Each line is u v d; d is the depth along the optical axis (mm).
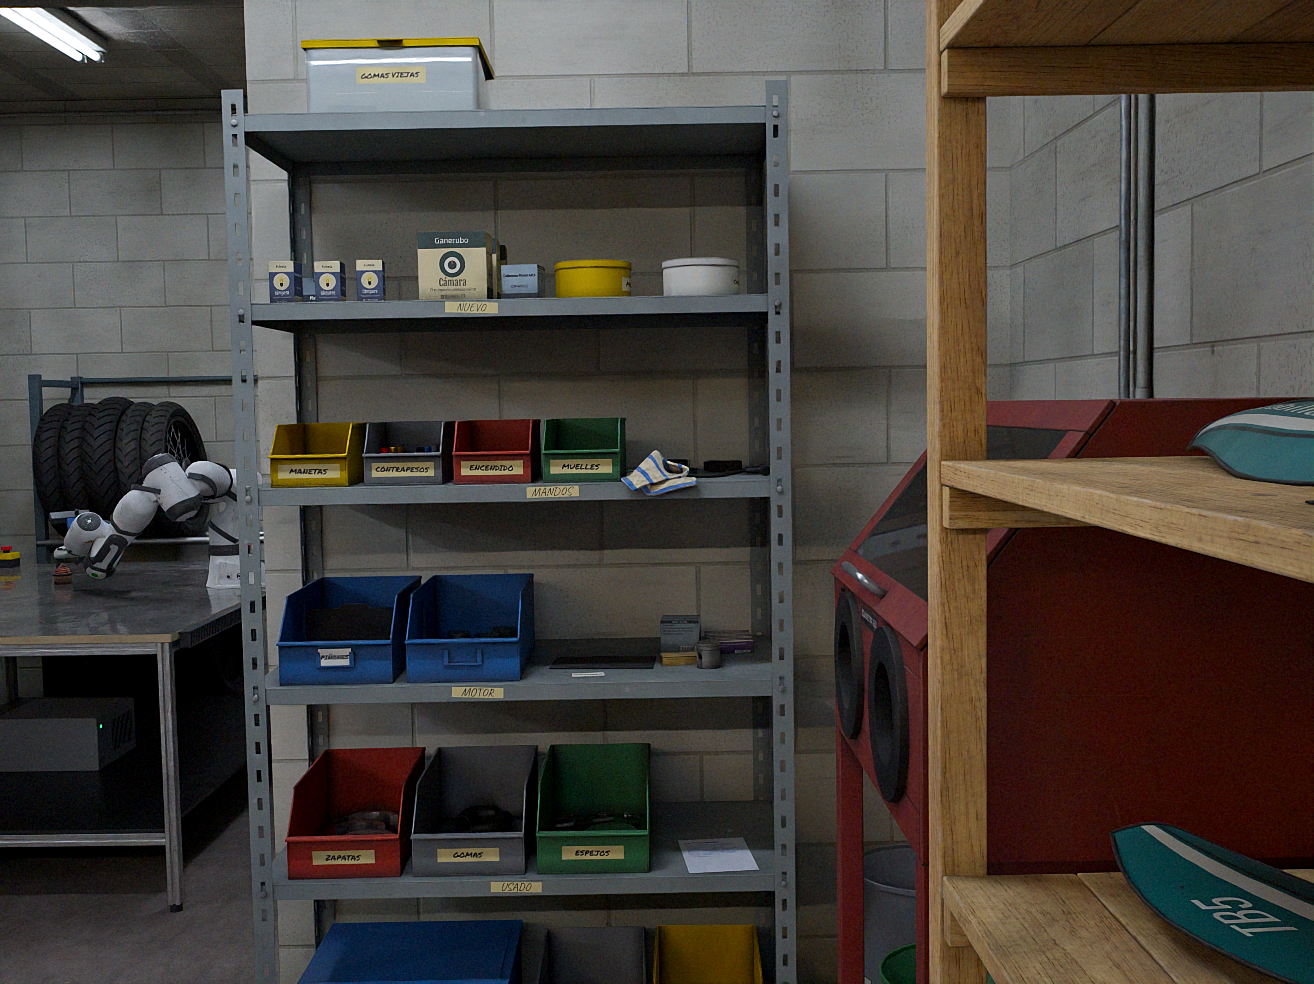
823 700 2774
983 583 1196
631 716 2774
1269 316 1603
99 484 5263
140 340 5844
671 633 2573
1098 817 1349
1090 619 1335
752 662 2470
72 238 5813
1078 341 2301
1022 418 1565
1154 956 1030
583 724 2774
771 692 2321
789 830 2335
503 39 2681
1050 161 2438
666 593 2757
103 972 3168
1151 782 1347
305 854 2355
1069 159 2331
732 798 2786
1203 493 740
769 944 2803
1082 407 1384
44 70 5260
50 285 5826
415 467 2312
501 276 2318
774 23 2681
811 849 2795
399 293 2713
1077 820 1349
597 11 2678
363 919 2800
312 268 2706
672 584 2756
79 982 3115
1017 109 2642
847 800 1922
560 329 2712
